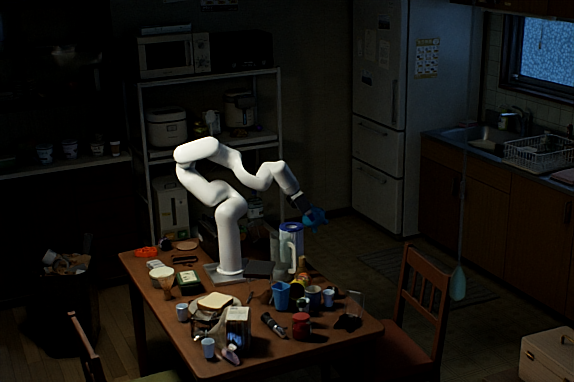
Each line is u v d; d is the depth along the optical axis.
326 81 5.517
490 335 4.184
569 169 4.194
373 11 5.142
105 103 4.882
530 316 4.368
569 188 3.994
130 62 4.669
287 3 5.208
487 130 5.201
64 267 4.031
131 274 3.402
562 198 4.046
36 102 4.427
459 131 5.144
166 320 2.999
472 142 5.179
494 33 5.119
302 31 5.318
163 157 5.173
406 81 5.042
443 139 4.933
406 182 5.278
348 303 2.969
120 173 4.614
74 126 4.844
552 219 4.141
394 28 4.947
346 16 5.425
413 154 5.230
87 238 4.159
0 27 4.487
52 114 4.764
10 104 4.389
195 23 4.983
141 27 4.516
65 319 3.993
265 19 5.177
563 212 4.057
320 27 5.366
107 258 4.747
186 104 5.126
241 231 3.747
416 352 3.233
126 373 3.933
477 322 4.321
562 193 4.040
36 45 4.601
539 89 4.896
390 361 3.174
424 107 5.148
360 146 5.616
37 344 4.231
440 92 5.166
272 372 2.788
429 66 5.064
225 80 5.190
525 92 4.910
